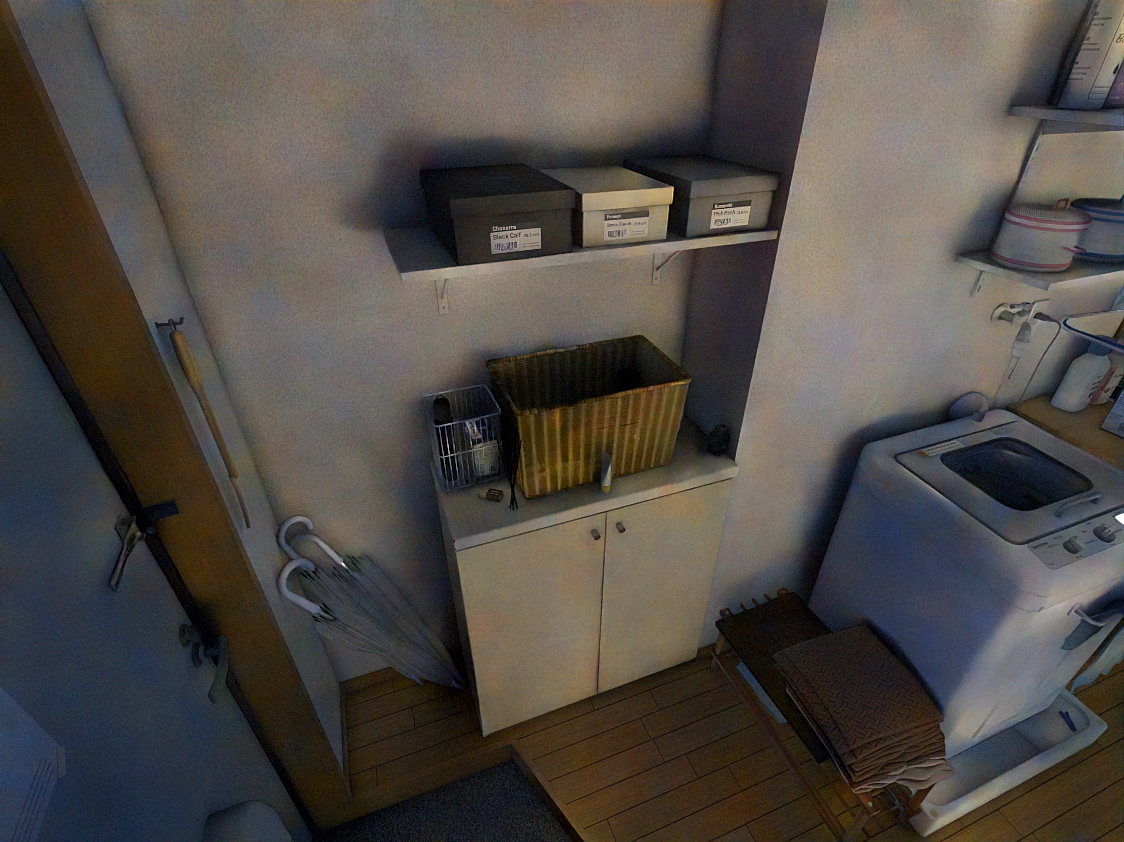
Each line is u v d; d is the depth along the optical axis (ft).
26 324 2.555
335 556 5.192
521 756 5.788
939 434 5.348
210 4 3.120
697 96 4.343
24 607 2.190
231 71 3.297
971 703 4.758
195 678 3.592
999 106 4.106
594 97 4.082
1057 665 5.130
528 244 3.405
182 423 3.037
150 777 2.830
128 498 3.128
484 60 3.721
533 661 5.461
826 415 5.229
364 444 4.861
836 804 5.406
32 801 2.021
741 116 4.138
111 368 2.780
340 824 5.546
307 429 4.606
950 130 4.060
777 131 3.835
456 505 4.584
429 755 5.801
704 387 5.330
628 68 4.063
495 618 4.933
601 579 5.182
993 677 4.584
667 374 4.843
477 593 4.689
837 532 5.742
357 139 3.695
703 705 6.237
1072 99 3.803
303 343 4.242
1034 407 6.125
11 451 2.301
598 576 5.144
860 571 5.543
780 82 3.726
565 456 4.522
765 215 3.952
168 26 3.105
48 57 2.440
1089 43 3.663
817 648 5.179
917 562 4.891
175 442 3.076
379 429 4.839
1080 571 4.089
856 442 5.618
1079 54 3.740
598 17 3.829
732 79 4.150
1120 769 5.653
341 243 3.982
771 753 5.804
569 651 5.590
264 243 3.812
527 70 3.841
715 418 5.256
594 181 3.760
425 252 3.557
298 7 3.257
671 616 5.924
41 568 2.337
